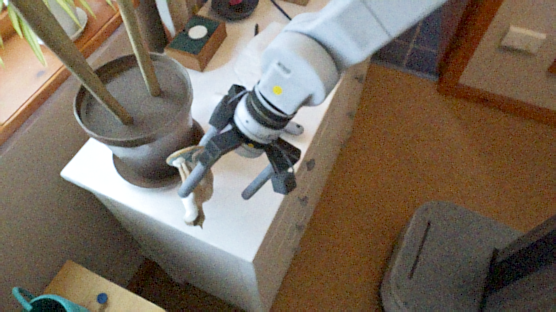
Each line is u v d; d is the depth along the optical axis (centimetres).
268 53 41.4
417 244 142.5
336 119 126.8
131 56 74.4
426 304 131.3
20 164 87.0
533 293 102.8
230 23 107.3
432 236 143.9
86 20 92.9
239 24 106.9
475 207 177.8
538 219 173.7
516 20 167.9
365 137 200.6
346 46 38.3
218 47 101.3
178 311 157.9
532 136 197.4
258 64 97.1
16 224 92.0
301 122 88.2
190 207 55.5
